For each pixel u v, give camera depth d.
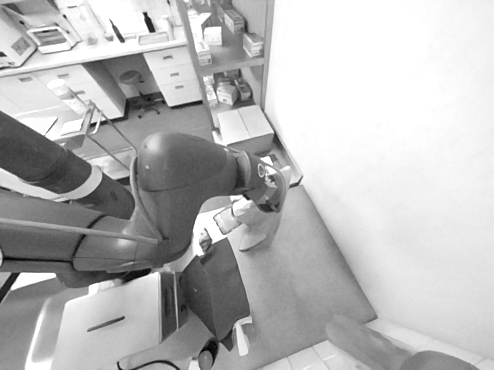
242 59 0.853
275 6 0.682
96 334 0.425
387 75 0.352
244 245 0.632
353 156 0.499
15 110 2.120
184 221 0.198
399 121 0.354
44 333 0.794
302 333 0.570
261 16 0.820
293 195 0.849
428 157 0.322
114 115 2.533
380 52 0.354
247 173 0.233
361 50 0.391
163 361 0.545
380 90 0.374
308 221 0.774
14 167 0.290
